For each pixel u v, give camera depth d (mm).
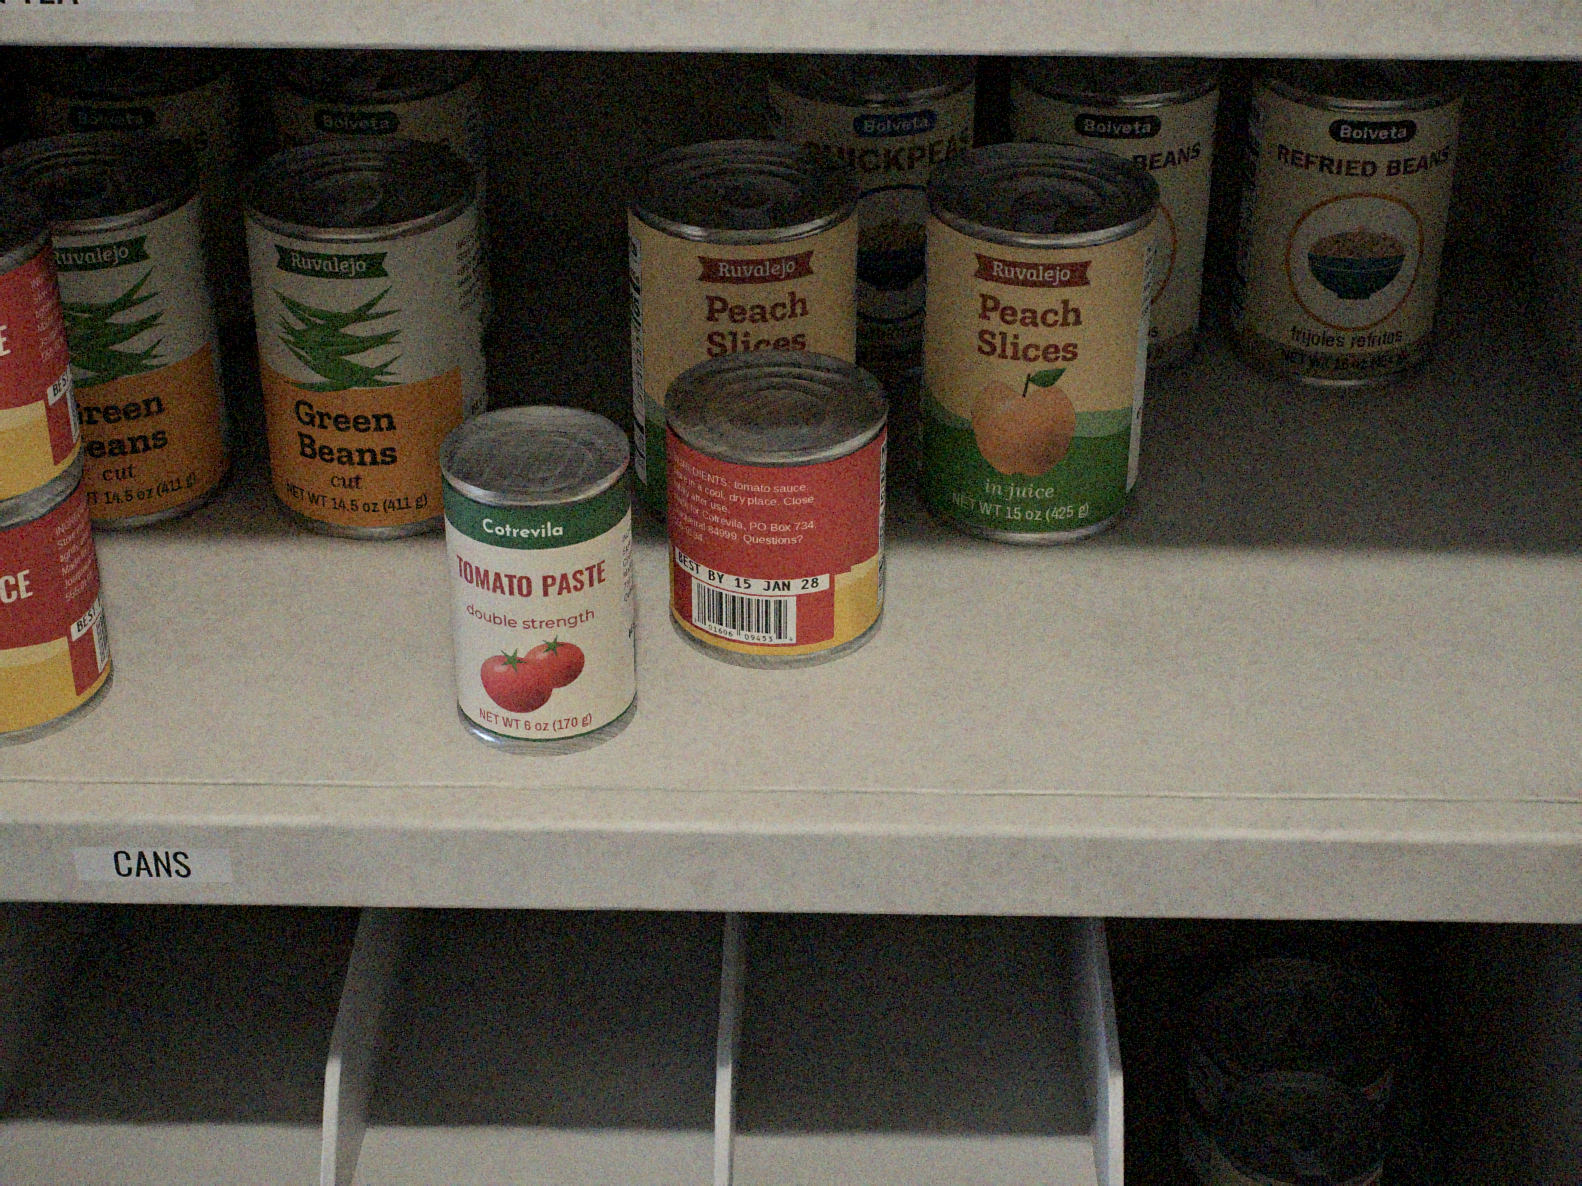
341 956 1062
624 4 661
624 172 1113
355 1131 935
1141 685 849
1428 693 846
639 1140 952
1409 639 872
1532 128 1078
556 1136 954
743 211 882
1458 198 1112
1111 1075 902
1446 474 963
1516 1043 1085
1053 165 919
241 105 1101
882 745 821
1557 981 1026
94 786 802
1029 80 978
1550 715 836
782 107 984
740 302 876
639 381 916
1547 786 805
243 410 1000
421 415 904
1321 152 973
